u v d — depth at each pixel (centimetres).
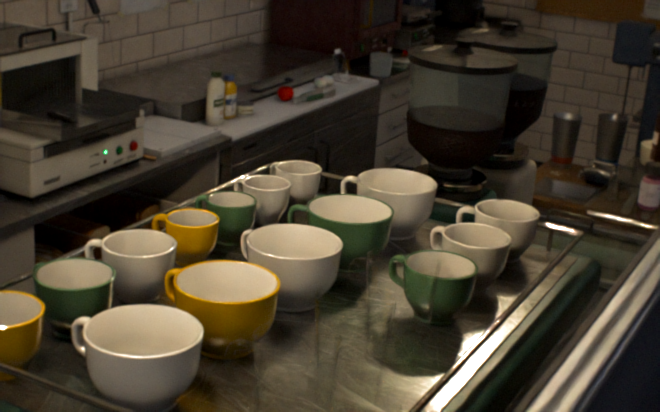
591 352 63.6
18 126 297.8
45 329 109.5
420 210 137.6
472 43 184.4
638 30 321.5
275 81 428.8
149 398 92.3
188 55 446.4
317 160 417.8
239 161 374.4
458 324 117.5
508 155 207.5
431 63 179.0
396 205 136.3
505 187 206.2
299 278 113.9
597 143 339.4
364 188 137.8
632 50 323.9
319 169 148.3
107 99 324.6
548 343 120.5
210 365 104.8
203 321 102.7
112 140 318.2
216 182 372.5
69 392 91.2
